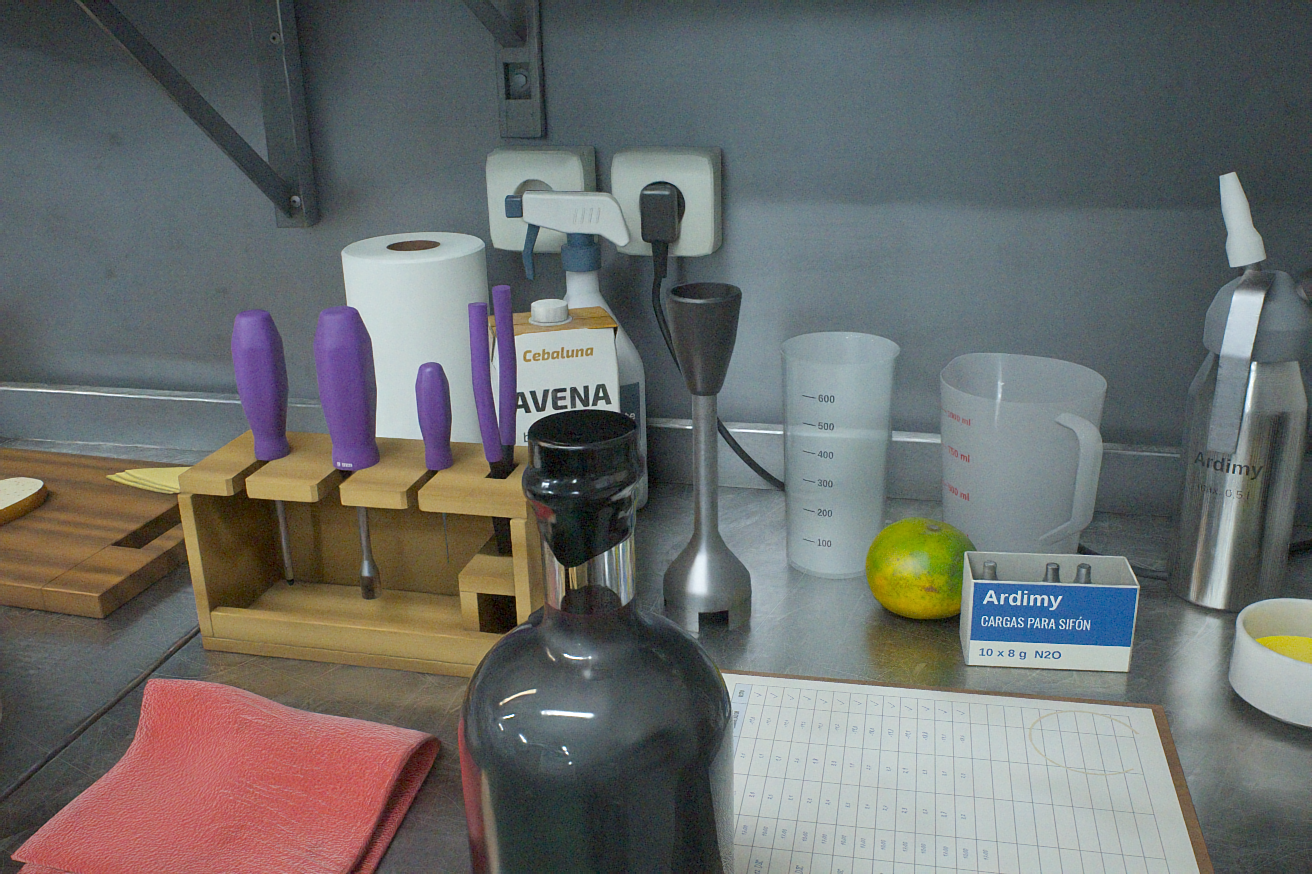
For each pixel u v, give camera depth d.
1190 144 0.973
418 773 0.725
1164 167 0.983
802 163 1.047
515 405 0.827
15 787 0.733
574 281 1.013
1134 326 1.030
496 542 0.859
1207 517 0.869
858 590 0.931
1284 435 0.834
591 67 1.060
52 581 0.934
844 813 0.681
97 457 1.176
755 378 1.122
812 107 1.030
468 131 1.105
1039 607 0.806
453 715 0.788
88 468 1.149
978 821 0.672
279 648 0.857
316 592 0.928
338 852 0.650
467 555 0.903
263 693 0.818
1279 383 0.828
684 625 0.881
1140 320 1.027
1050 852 0.647
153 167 1.189
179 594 0.953
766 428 1.101
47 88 1.186
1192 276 1.006
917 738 0.745
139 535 1.025
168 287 1.230
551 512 0.460
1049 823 0.668
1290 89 0.944
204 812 0.671
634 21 1.039
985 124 1.003
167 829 0.663
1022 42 0.976
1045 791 0.694
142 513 1.049
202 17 1.126
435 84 1.097
